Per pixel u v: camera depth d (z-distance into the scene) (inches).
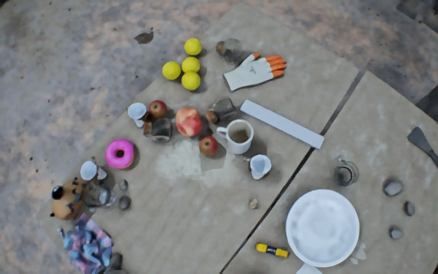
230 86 37.61
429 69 75.55
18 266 55.15
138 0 85.19
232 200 32.81
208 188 33.33
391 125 36.25
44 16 84.80
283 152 34.92
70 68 75.56
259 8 82.91
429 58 77.18
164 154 34.87
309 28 80.01
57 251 57.08
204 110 37.03
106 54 76.99
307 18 81.56
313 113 36.86
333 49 77.17
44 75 74.99
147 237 31.20
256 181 33.62
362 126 36.19
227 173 33.99
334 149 35.02
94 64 75.78
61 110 70.45
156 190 33.23
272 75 37.92
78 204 30.33
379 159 34.48
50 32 81.55
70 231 30.88
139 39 78.71
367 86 38.50
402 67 75.45
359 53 76.87
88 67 75.45
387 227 31.25
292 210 30.10
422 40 79.93
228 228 31.64
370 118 36.62
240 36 41.60
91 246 29.03
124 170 34.11
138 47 77.59
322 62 39.91
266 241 31.08
